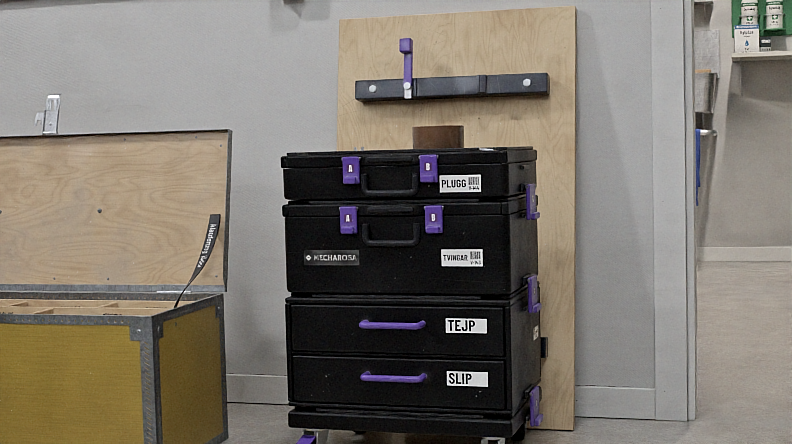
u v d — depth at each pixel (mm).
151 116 2637
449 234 1950
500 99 2362
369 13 2474
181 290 2292
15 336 2034
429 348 1971
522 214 2030
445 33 2406
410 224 1968
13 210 2406
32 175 2404
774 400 2494
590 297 2379
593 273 2374
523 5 2380
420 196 1961
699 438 2190
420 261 1967
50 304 2339
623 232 2352
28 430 2040
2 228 2407
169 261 2307
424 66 2413
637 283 2350
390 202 1980
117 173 2356
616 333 2369
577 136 2366
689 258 2318
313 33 2513
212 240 2257
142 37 2631
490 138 2361
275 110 2550
